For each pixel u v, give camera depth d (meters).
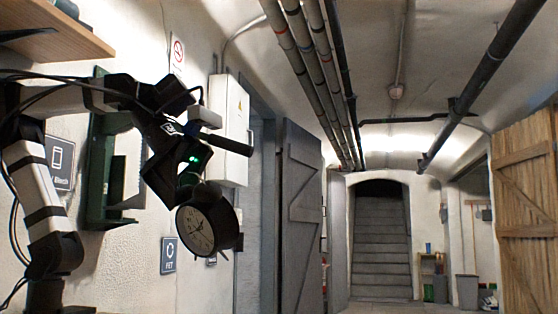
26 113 0.891
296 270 3.593
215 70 2.283
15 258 0.995
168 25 1.765
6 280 0.970
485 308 6.713
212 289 2.149
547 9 2.316
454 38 2.838
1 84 0.879
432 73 3.460
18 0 0.779
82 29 0.913
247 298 3.407
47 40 0.938
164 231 1.691
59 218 0.859
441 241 7.993
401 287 8.082
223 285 2.298
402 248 9.211
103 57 1.025
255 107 3.255
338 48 2.468
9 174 0.869
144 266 1.545
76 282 1.190
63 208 0.884
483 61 2.672
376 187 11.649
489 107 3.912
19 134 0.874
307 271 3.773
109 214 1.312
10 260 0.982
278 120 3.730
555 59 2.709
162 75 1.701
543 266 2.962
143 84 0.855
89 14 1.271
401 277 8.357
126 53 1.456
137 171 1.514
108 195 1.320
